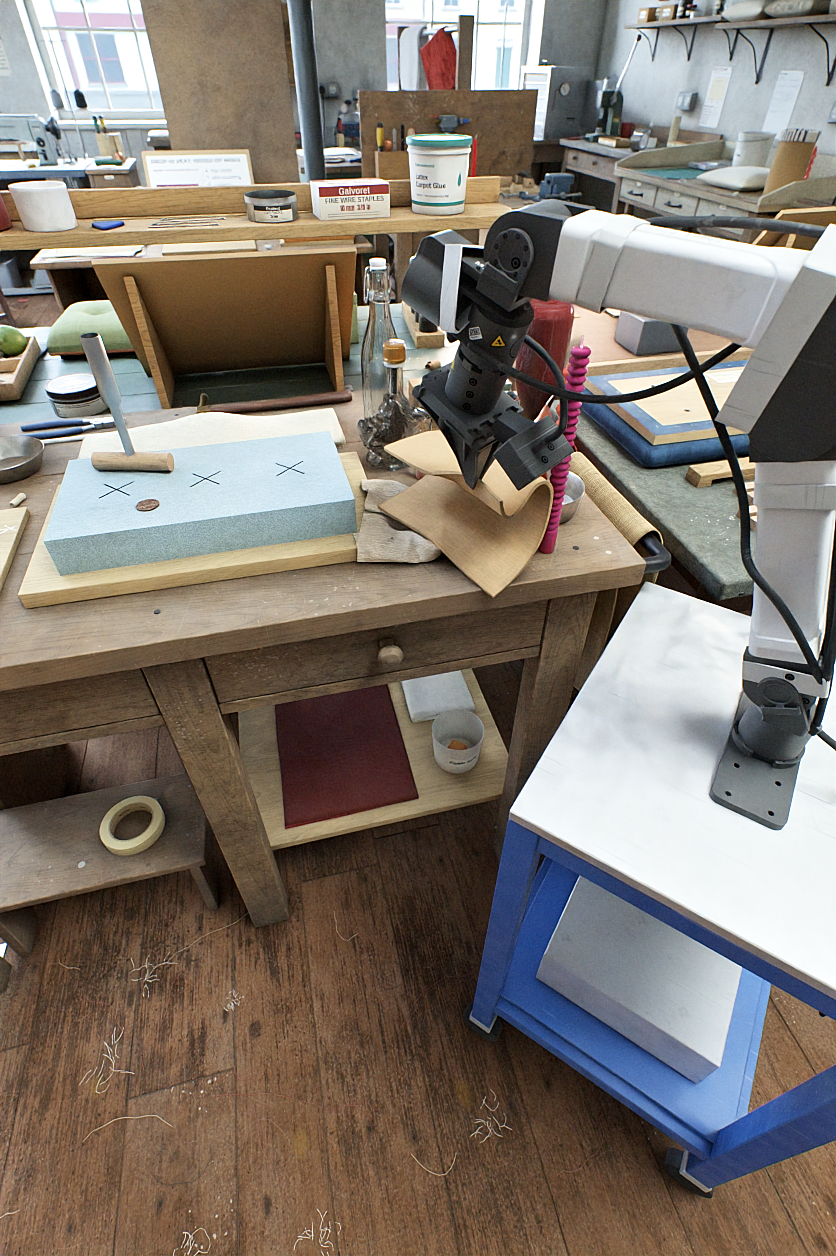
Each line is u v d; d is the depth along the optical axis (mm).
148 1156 1001
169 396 1234
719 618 831
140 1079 1075
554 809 618
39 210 834
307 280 1160
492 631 851
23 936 1207
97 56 4759
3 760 1238
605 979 899
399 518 807
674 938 942
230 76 2587
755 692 602
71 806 1221
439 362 1398
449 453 784
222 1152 1004
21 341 1372
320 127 3120
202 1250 924
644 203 3819
